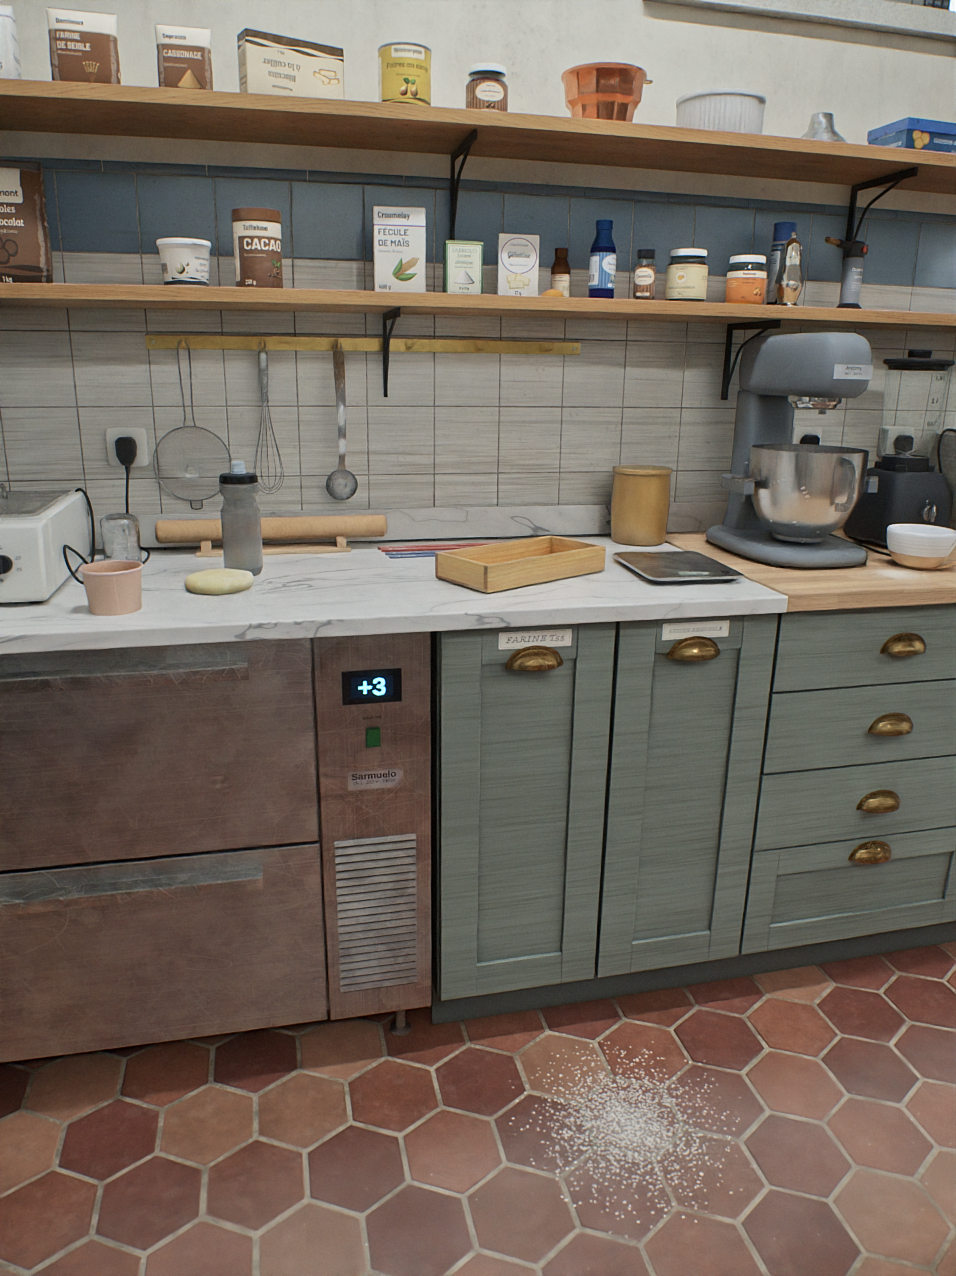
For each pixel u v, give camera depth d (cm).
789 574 173.0
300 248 182.3
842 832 180.7
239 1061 168.9
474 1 176.9
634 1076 166.6
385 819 155.3
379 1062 169.5
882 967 198.1
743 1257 131.5
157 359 182.1
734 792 171.6
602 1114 157.9
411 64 160.1
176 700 141.0
